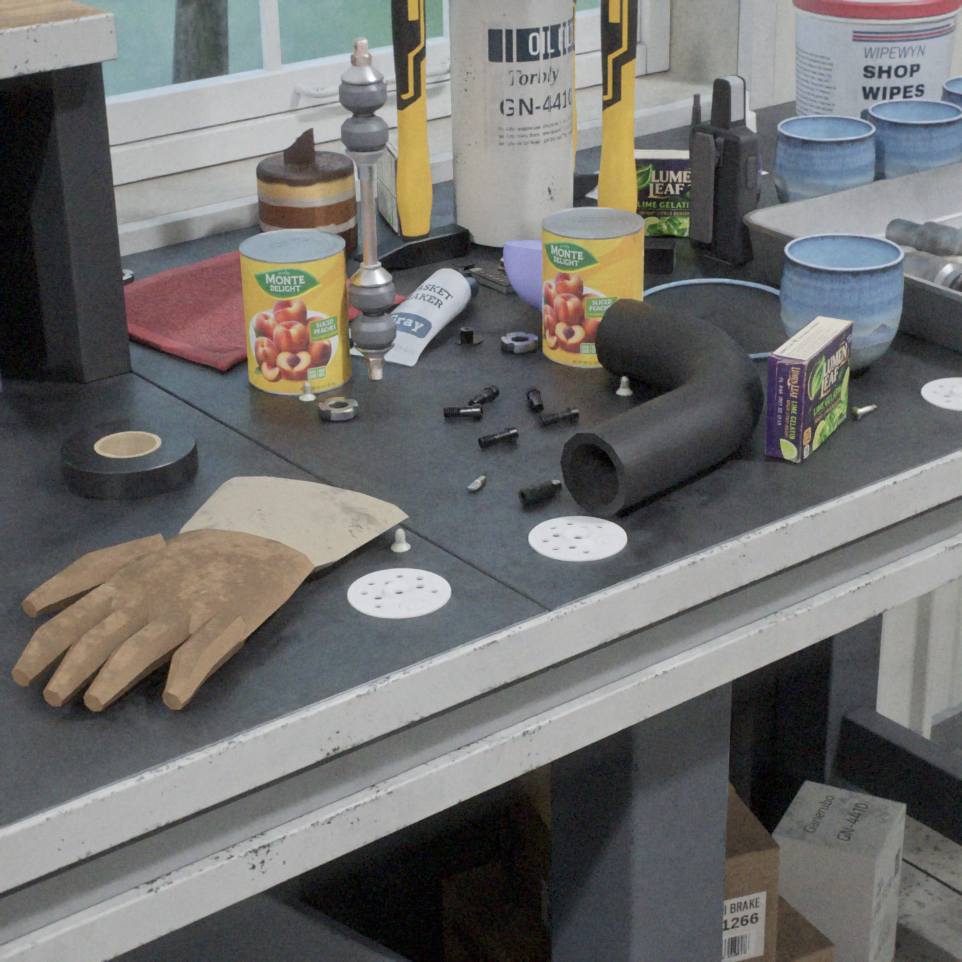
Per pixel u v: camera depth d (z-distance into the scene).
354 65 1.376
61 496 1.298
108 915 1.018
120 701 1.060
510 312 1.603
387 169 1.795
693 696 1.254
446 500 1.282
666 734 1.331
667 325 1.417
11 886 0.963
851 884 2.183
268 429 1.393
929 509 1.340
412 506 1.274
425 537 1.234
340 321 1.447
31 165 1.448
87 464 1.297
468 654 1.105
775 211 1.680
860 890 2.181
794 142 1.740
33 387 1.473
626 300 1.456
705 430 1.277
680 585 1.198
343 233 1.738
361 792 1.112
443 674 1.098
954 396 1.420
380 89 1.377
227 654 1.078
